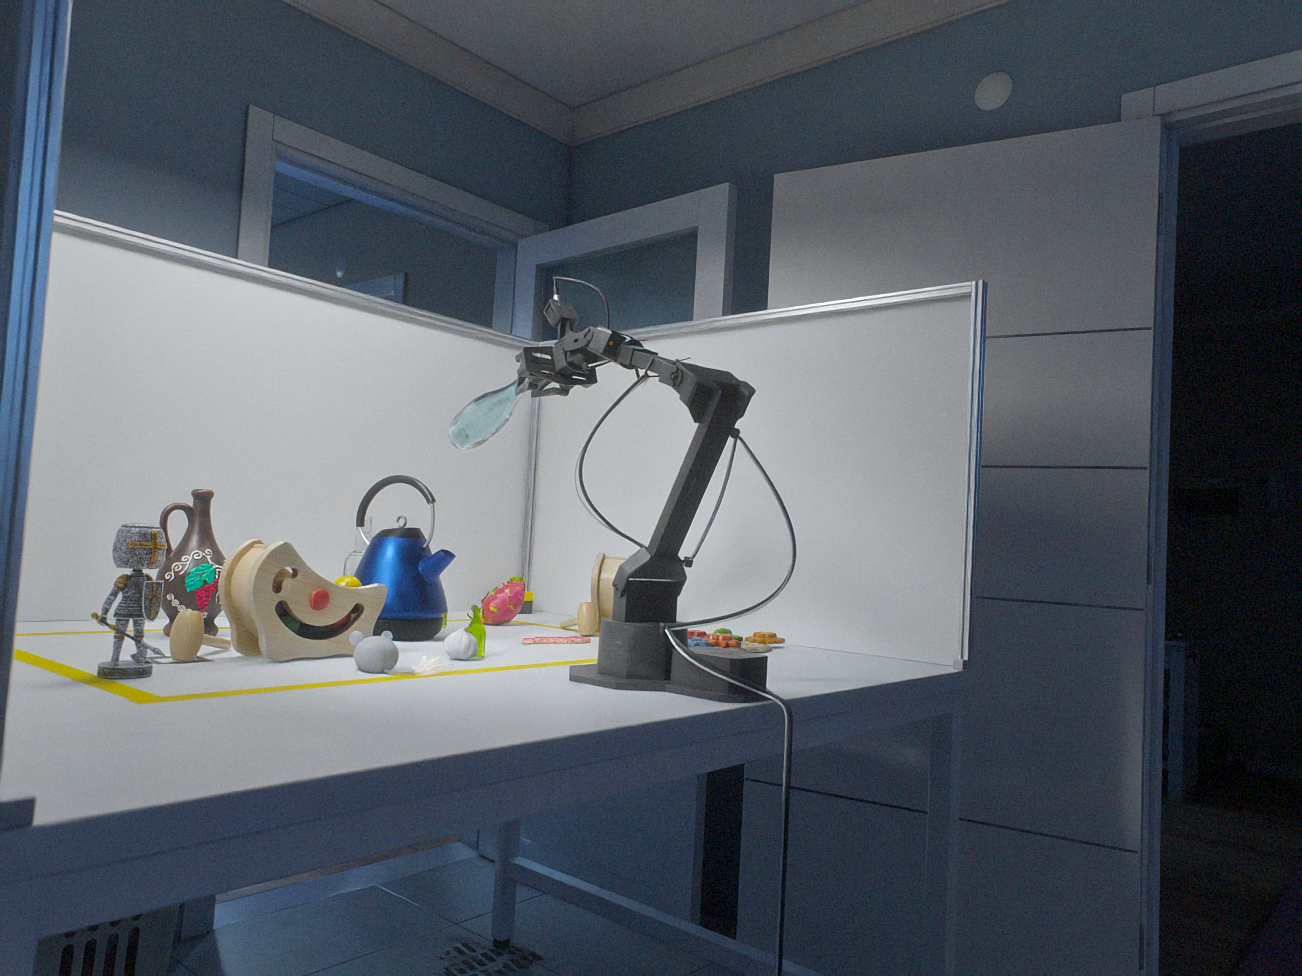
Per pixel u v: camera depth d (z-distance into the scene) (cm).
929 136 245.9
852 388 190.7
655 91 304.5
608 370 235.5
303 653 133.8
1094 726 202.6
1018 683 210.4
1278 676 500.4
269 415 195.1
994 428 216.8
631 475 227.7
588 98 315.5
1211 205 378.8
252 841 69.8
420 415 223.4
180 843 64.9
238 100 243.9
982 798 212.2
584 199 328.3
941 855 166.5
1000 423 216.2
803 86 272.6
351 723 93.0
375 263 410.4
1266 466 510.9
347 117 267.5
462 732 91.6
